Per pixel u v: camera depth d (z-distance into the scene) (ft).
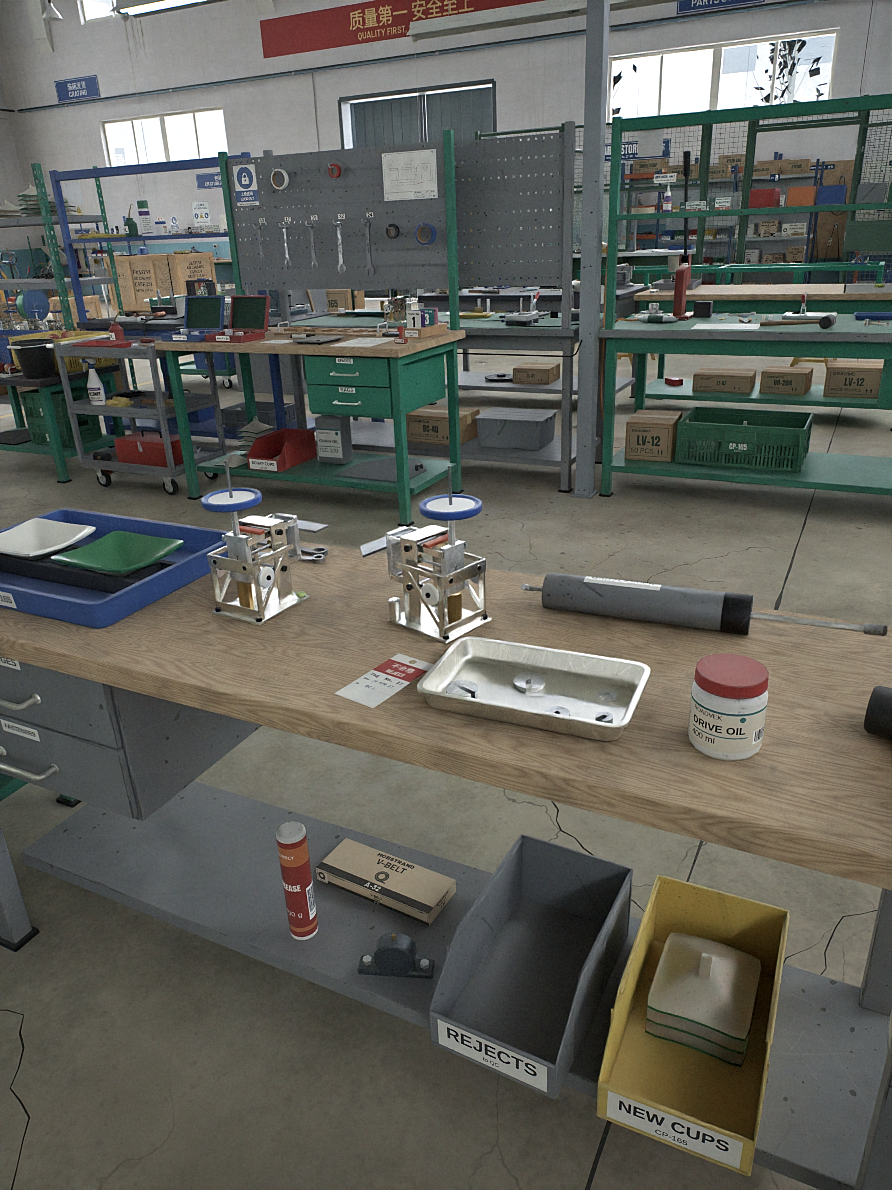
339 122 53.356
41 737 4.577
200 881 5.521
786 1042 4.283
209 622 4.266
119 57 58.652
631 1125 3.896
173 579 4.598
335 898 5.332
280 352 13.269
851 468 13.638
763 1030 4.329
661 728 3.220
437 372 14.073
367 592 4.537
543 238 13.427
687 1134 3.761
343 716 3.392
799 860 2.678
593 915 5.034
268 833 5.935
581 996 4.169
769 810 2.755
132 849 5.838
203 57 55.844
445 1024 4.248
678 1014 4.191
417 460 15.081
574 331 13.691
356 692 3.557
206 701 3.689
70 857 5.788
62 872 5.702
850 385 18.592
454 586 3.993
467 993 4.610
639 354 15.493
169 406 15.559
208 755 4.937
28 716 4.556
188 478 15.342
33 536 5.192
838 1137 3.835
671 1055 4.221
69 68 60.807
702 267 26.136
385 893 5.218
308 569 4.879
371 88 51.665
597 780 2.939
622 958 4.810
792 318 13.659
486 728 3.269
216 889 5.448
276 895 5.377
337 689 3.593
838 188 11.559
